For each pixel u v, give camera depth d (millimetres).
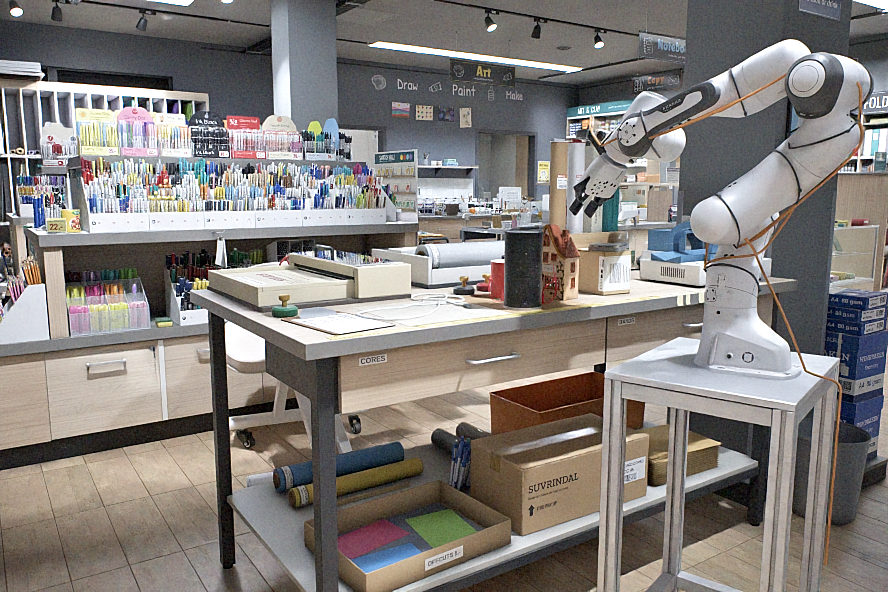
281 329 1559
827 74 1302
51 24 7763
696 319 2166
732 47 2592
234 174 3517
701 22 2691
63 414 3098
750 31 2529
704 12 2677
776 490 1366
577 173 2836
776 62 1423
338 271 1997
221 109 8936
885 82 8228
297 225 3611
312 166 3799
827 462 1685
